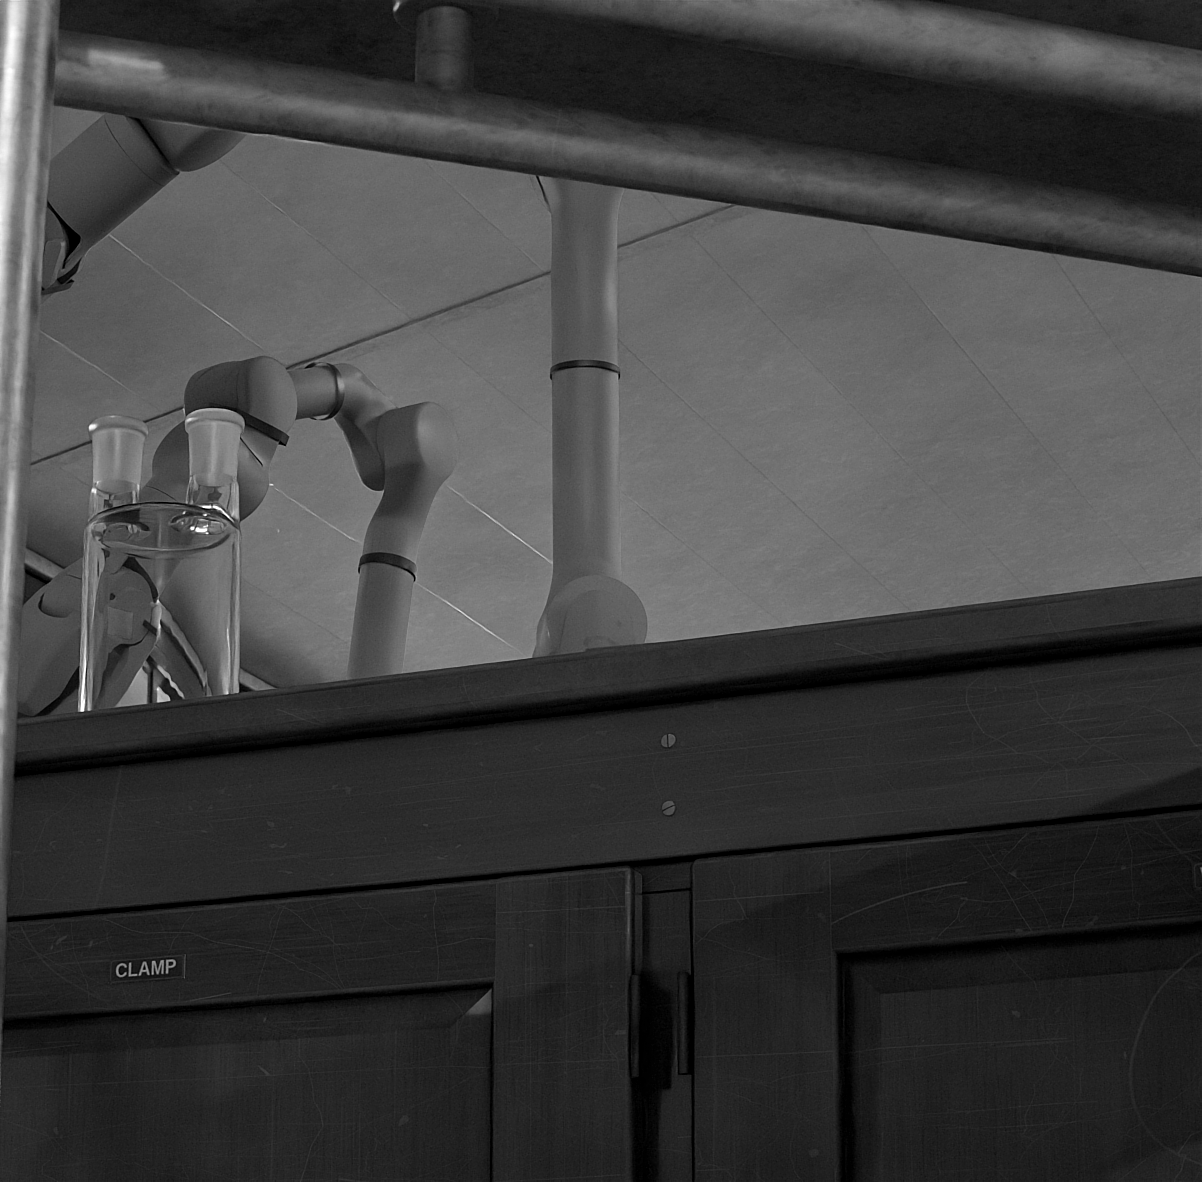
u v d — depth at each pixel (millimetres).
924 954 1745
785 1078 1749
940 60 1083
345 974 1866
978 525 7278
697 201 5706
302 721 1918
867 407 6607
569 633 2153
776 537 7131
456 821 1882
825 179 1184
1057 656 1775
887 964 1750
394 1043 1840
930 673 1799
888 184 1191
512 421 6370
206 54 1119
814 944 1764
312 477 6434
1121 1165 1665
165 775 1965
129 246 5487
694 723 1843
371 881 1892
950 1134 1704
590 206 2278
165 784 1963
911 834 1778
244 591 6876
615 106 1258
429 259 5721
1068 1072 1690
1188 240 1230
